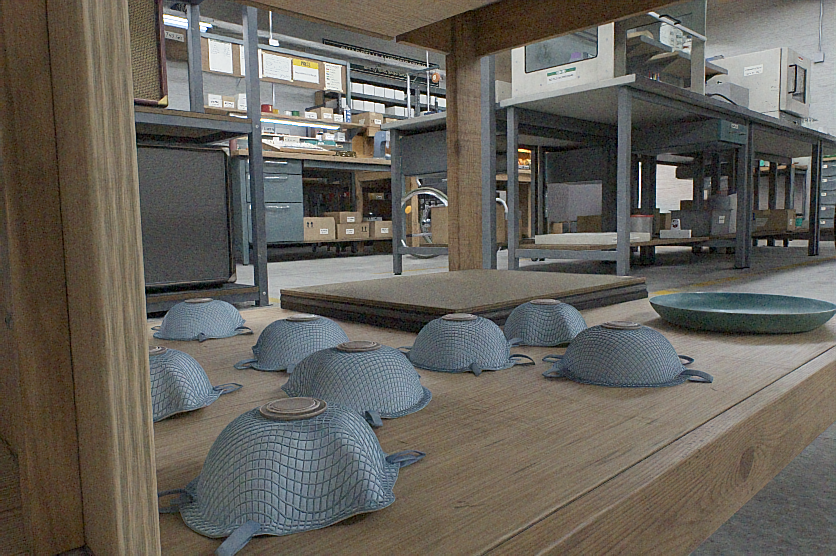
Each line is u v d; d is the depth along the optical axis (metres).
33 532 0.250
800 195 7.755
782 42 7.768
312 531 0.310
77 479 0.260
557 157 4.696
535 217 4.642
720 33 8.286
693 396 0.530
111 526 0.234
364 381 0.495
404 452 0.391
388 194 9.505
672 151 3.662
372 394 0.493
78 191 0.231
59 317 0.252
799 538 0.600
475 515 0.324
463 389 0.567
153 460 0.241
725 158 5.635
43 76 0.244
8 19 0.235
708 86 3.883
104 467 0.234
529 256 3.007
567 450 0.412
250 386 0.593
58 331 0.252
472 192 1.508
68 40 0.226
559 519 0.318
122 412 0.232
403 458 0.389
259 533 0.303
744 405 0.503
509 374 0.619
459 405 0.518
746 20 8.045
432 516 0.324
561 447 0.418
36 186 0.244
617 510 0.336
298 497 0.321
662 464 0.386
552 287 1.057
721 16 8.261
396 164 3.656
